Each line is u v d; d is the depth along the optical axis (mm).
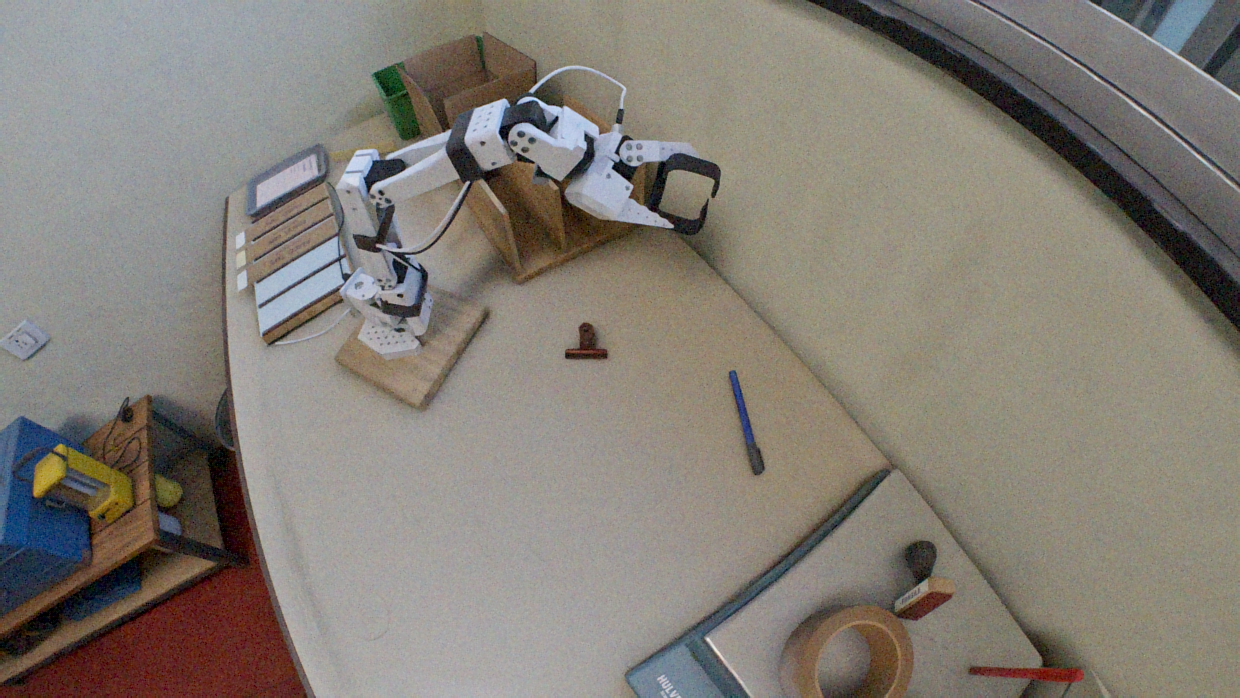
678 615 401
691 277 624
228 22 570
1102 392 227
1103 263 199
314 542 429
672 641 387
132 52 474
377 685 350
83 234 600
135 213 673
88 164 532
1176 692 176
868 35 281
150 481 804
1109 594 244
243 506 1197
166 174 679
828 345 522
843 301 467
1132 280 183
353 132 873
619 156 362
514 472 483
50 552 544
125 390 896
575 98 758
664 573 424
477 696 353
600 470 484
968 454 382
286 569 408
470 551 435
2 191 416
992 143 242
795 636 314
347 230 694
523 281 618
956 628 309
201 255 862
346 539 434
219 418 1068
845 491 461
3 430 571
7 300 518
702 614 400
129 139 571
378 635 380
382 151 812
